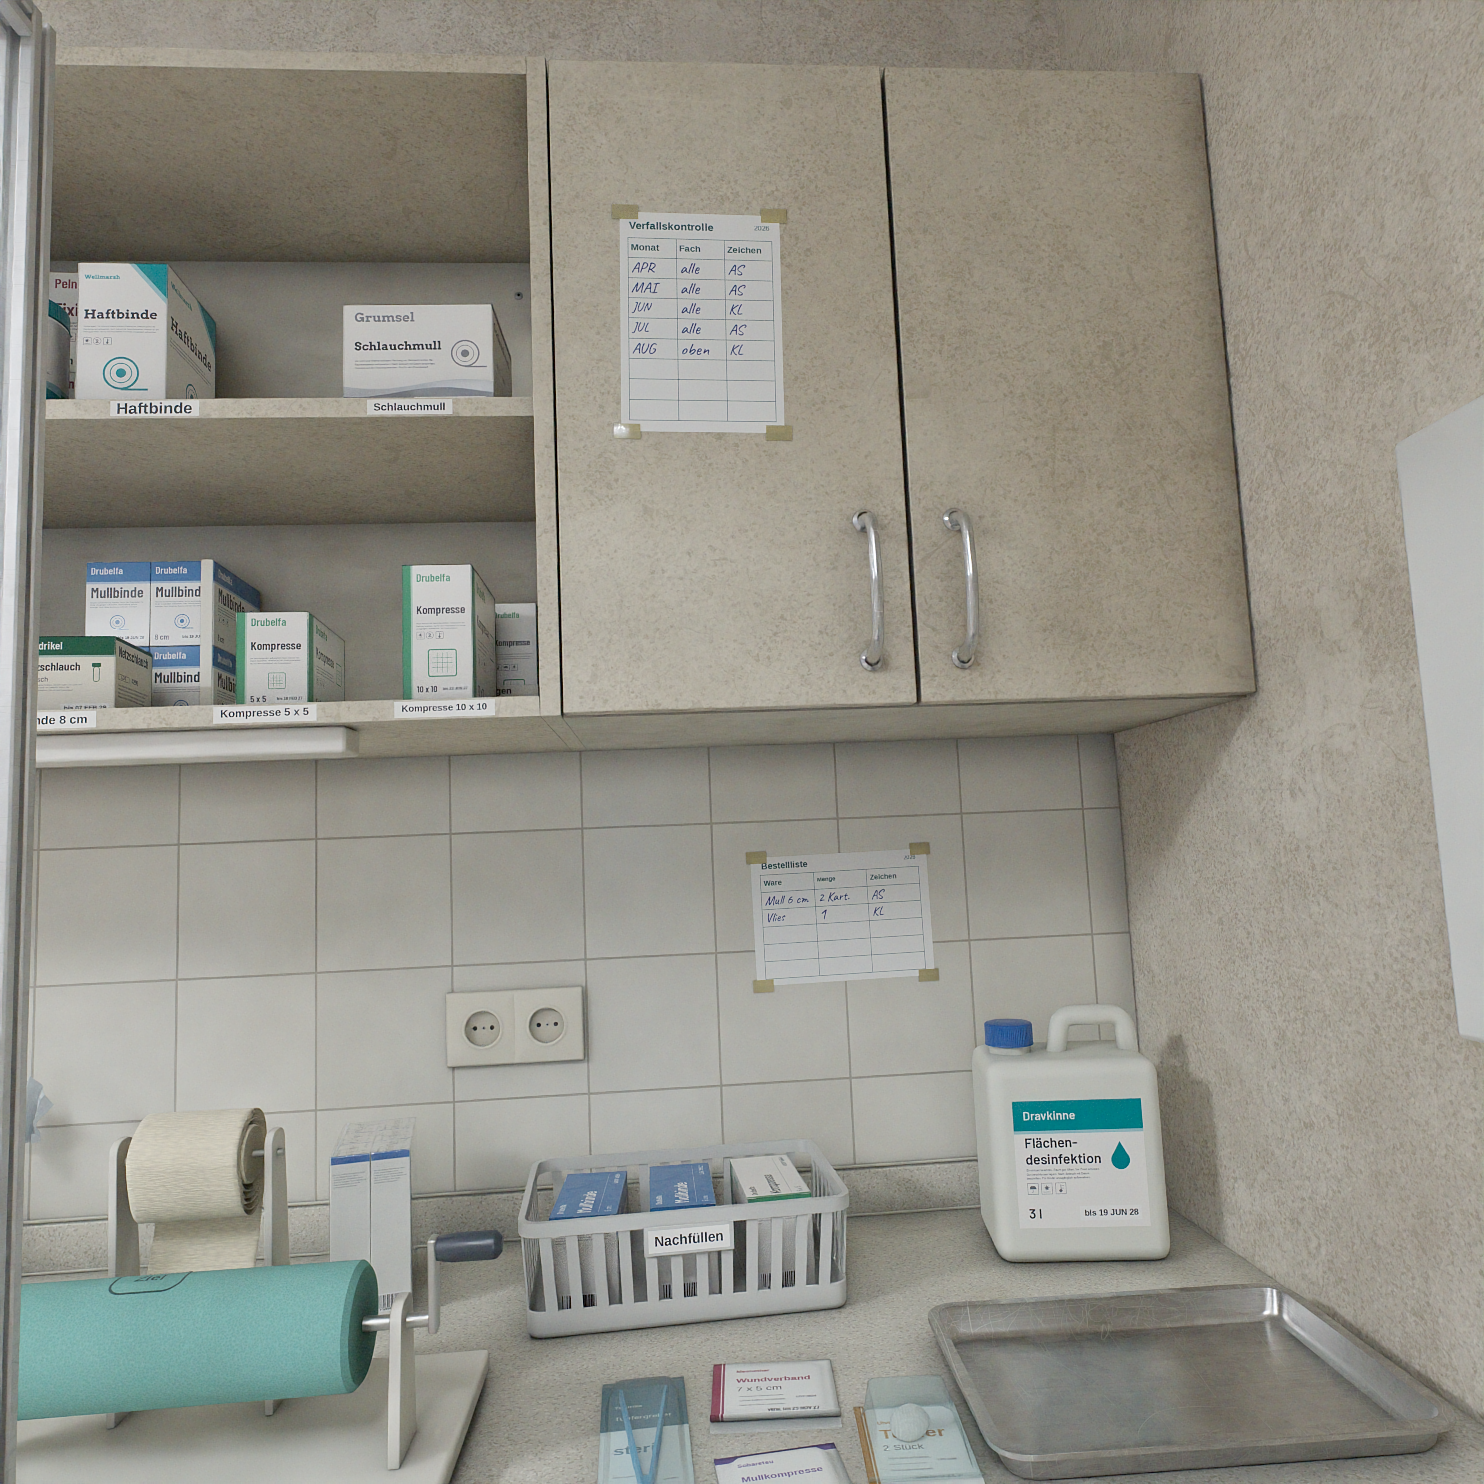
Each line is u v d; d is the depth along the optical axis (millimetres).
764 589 925
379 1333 924
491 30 1300
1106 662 943
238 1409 761
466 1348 888
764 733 1102
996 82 995
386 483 1087
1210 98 1003
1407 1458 679
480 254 1239
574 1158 1094
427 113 1003
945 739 1243
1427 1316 766
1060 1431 723
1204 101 1014
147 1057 1135
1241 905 996
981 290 971
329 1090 1147
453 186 1113
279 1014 1151
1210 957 1056
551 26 1307
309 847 1172
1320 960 878
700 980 1191
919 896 1221
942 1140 1194
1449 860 552
